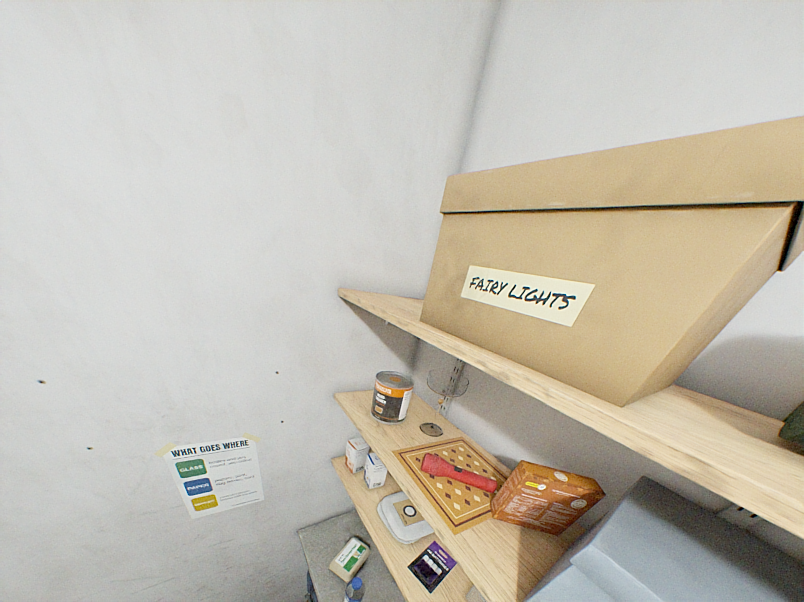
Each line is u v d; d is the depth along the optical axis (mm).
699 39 295
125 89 325
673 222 172
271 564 1137
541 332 255
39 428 471
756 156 140
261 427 710
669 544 259
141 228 397
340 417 841
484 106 514
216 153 392
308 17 364
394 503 761
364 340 719
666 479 386
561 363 245
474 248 297
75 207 356
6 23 270
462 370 692
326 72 402
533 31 424
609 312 209
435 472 511
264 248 488
